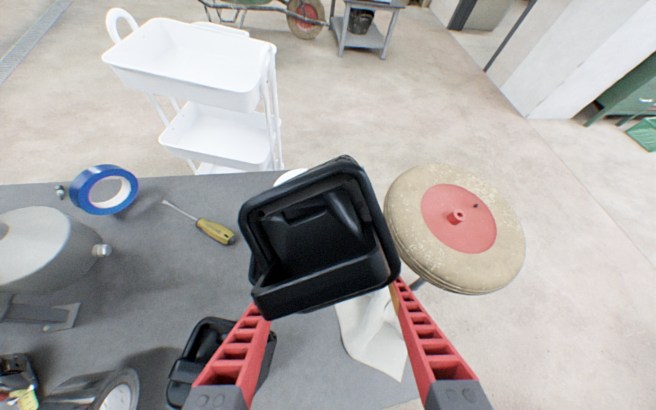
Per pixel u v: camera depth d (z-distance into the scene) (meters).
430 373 0.105
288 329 0.480
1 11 1.860
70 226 0.337
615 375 1.118
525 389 1.031
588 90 2.020
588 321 1.240
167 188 0.603
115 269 0.490
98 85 1.599
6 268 0.288
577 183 1.816
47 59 1.656
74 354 0.411
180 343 0.441
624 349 1.191
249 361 0.113
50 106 1.446
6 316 0.340
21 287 0.306
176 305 0.472
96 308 0.450
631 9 1.495
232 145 0.992
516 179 1.736
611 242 1.553
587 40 1.714
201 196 0.606
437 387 0.099
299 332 0.480
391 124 1.852
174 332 0.449
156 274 0.496
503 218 0.607
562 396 1.039
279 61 2.078
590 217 1.645
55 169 1.237
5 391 0.344
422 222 0.567
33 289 0.319
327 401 0.429
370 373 0.462
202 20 2.245
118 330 0.438
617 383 1.101
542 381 1.058
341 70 2.152
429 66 2.444
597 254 1.483
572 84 1.923
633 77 1.958
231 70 0.781
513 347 1.115
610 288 1.366
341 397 0.435
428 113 2.005
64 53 1.715
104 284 0.473
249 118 1.034
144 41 0.713
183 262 0.516
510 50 2.268
